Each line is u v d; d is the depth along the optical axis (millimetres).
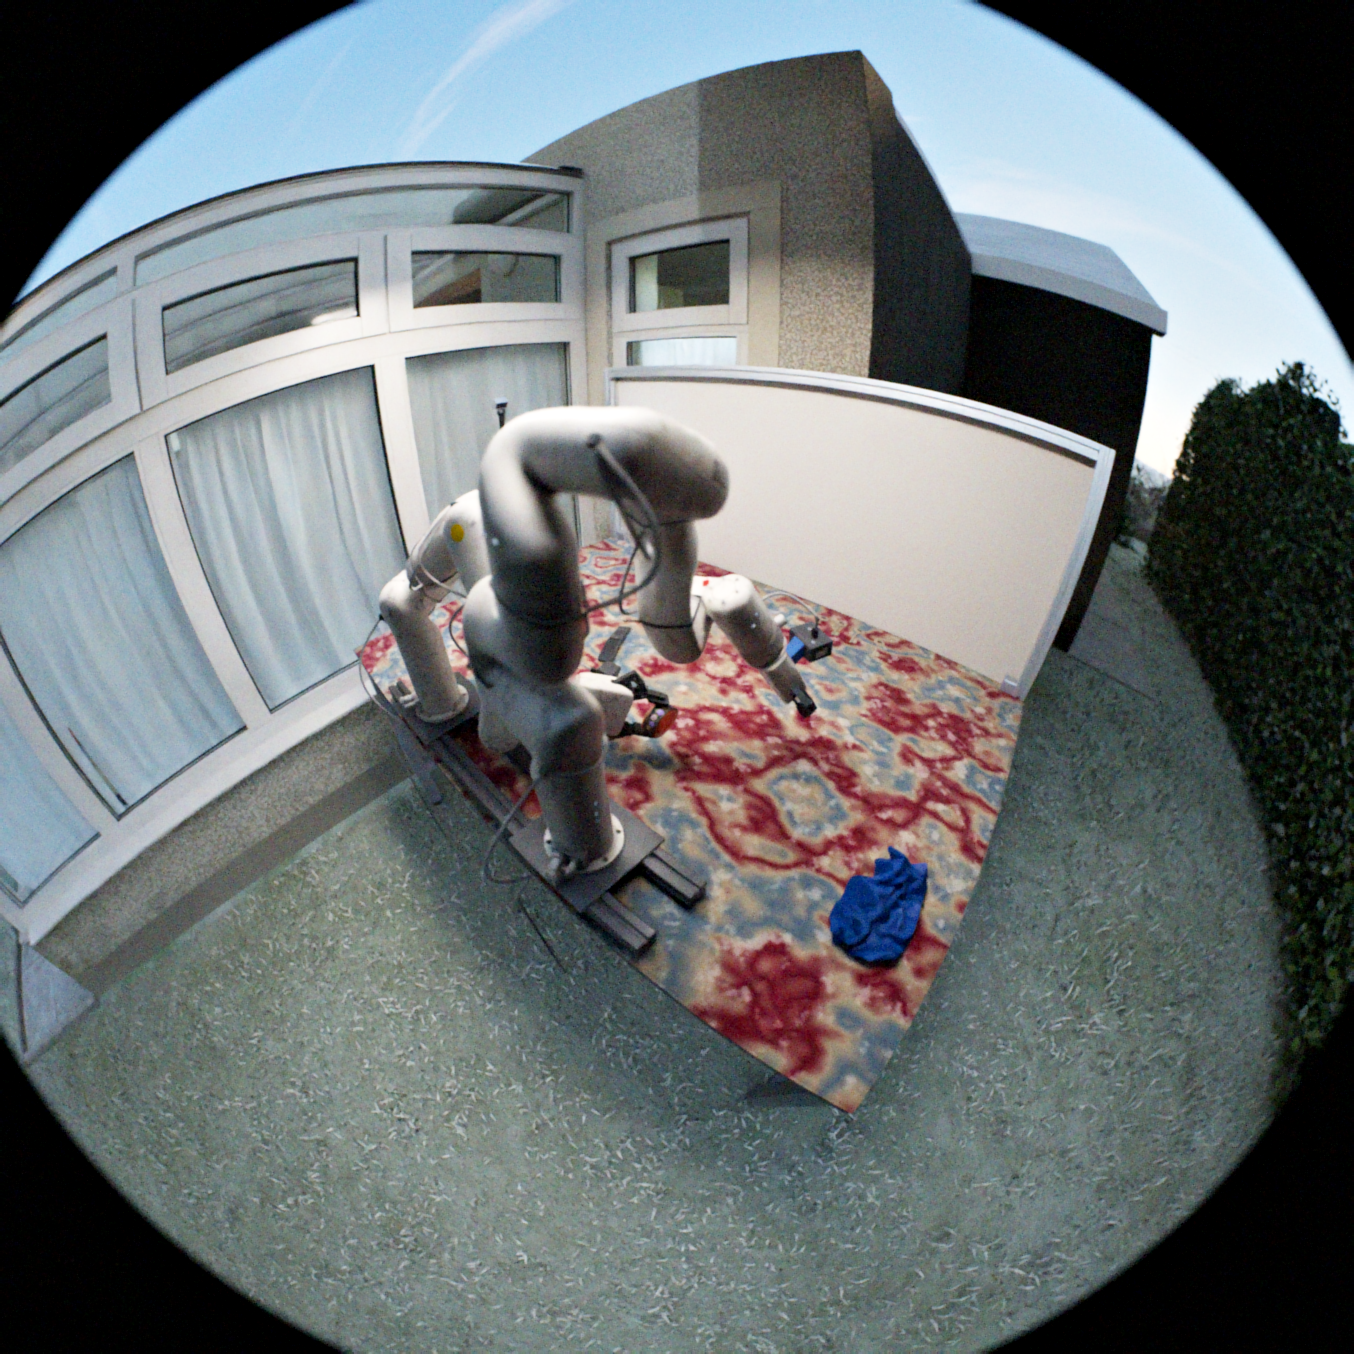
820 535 1291
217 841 1095
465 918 1303
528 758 842
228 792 1112
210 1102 484
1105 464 621
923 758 881
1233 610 1922
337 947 1132
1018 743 1905
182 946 912
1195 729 1863
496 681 528
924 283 1129
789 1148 731
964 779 827
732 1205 601
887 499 1093
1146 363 1232
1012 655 1029
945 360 1683
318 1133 588
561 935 1285
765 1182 652
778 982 545
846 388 969
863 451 1069
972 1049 859
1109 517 1959
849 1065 431
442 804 1680
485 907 1344
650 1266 441
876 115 471
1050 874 1309
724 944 598
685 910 645
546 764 501
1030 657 960
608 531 2056
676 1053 989
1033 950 1082
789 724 975
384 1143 639
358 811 1613
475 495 658
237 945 1016
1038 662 948
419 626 788
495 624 436
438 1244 404
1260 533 1505
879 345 1011
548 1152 721
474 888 1398
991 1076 766
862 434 1044
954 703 1022
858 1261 384
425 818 1619
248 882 1228
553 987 1142
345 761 1507
